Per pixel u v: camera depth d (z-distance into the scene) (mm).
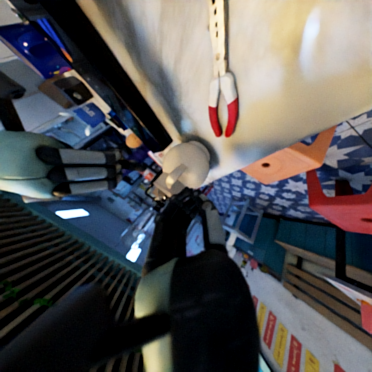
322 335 939
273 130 145
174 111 221
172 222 132
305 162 394
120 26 149
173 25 118
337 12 69
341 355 829
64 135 2052
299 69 94
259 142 170
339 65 82
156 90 204
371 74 78
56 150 101
